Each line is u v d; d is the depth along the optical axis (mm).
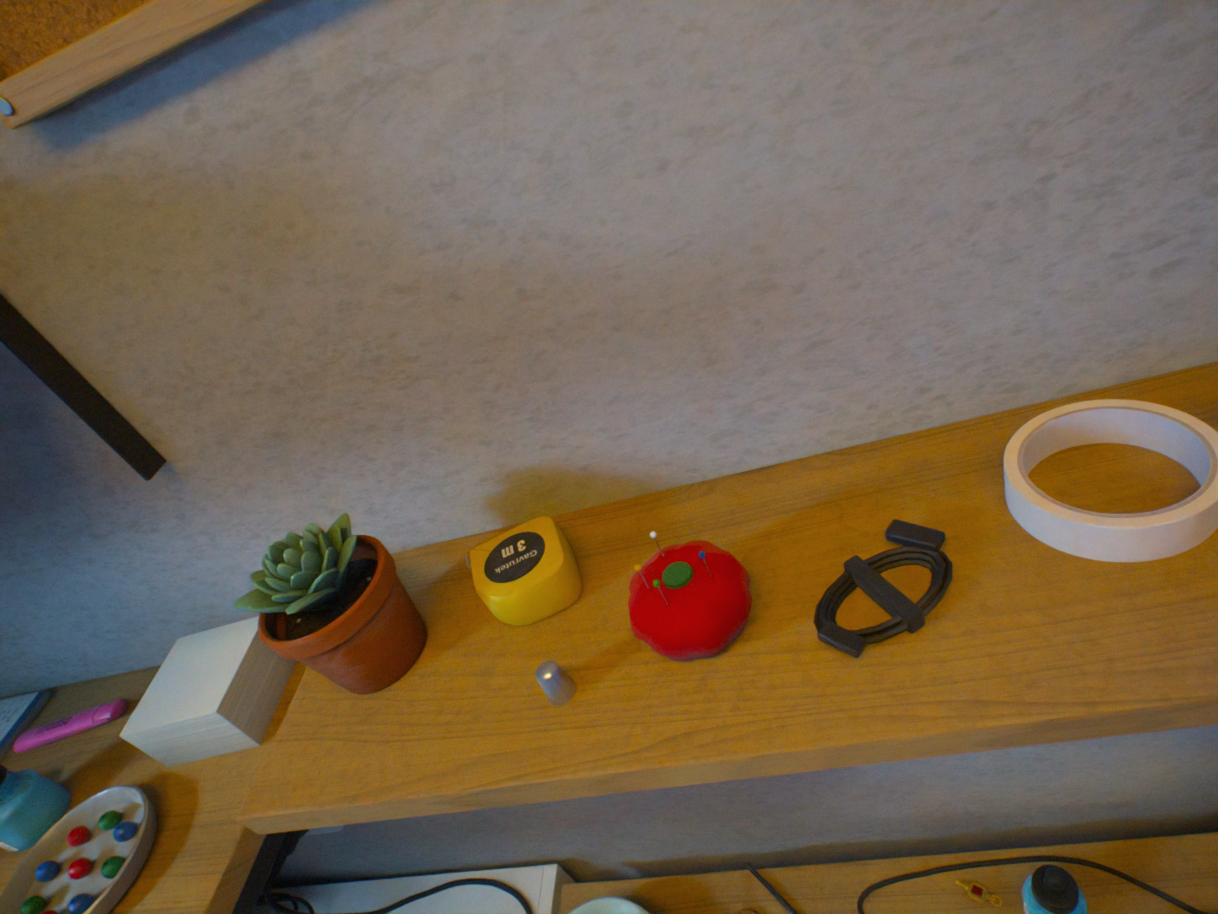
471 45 321
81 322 429
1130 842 680
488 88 332
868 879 734
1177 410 352
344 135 350
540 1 309
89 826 533
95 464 506
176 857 487
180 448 491
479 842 892
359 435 474
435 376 439
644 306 400
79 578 592
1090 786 713
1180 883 645
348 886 964
